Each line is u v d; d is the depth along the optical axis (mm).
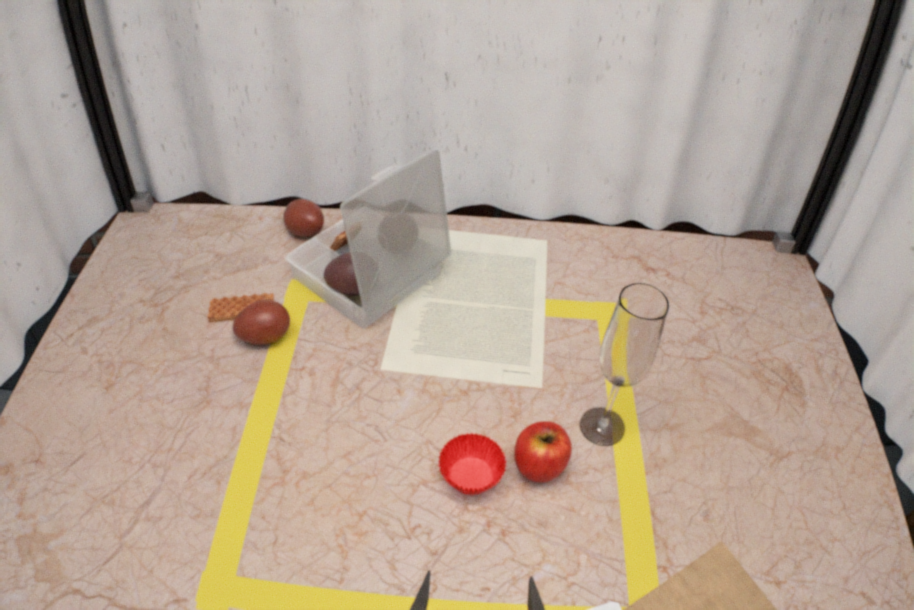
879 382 808
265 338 838
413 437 776
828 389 838
